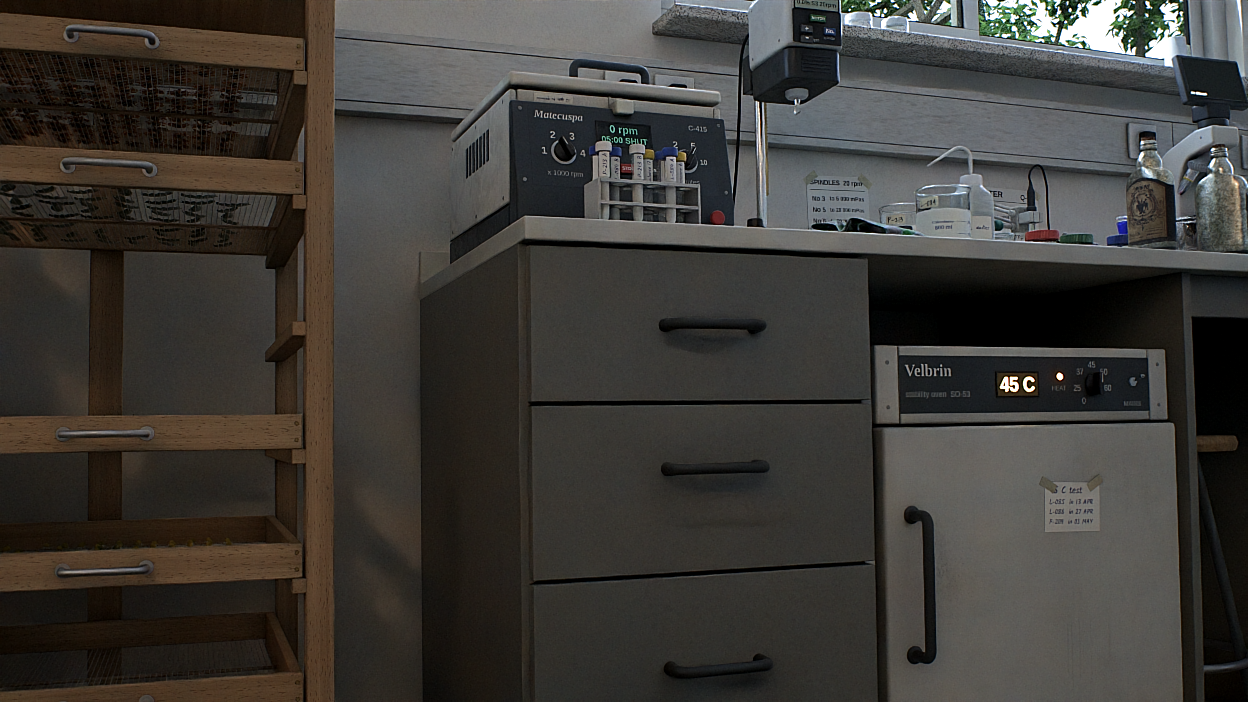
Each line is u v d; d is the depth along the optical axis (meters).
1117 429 1.830
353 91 2.129
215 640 1.853
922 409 1.726
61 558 1.324
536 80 1.756
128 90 1.538
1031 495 1.766
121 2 1.755
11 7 1.762
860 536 1.641
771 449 1.602
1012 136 2.624
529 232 1.490
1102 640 1.796
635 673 1.516
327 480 1.426
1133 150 2.732
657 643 1.529
